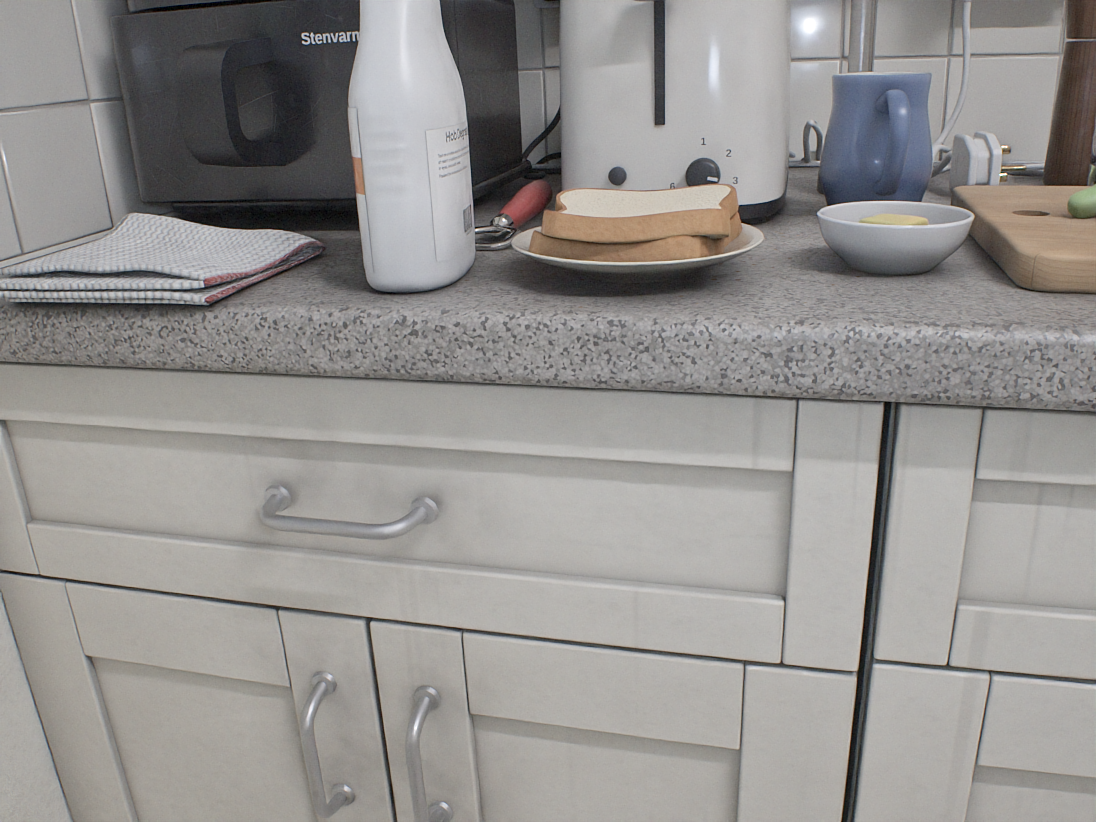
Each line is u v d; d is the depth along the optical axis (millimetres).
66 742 712
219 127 623
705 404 479
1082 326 410
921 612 490
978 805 532
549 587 544
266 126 691
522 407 506
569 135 672
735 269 540
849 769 583
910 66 912
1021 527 467
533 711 580
